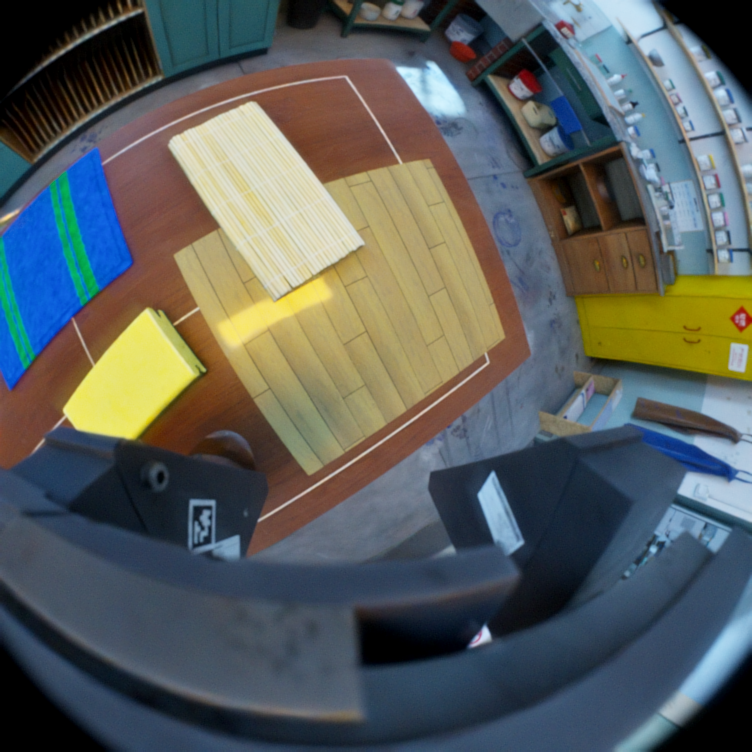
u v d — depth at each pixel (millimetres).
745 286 566
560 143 1140
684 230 927
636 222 1097
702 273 944
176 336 213
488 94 1254
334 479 315
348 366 299
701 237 828
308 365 282
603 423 1473
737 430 624
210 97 174
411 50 979
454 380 361
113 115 491
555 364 1818
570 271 1622
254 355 259
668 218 1001
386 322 309
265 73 189
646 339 1380
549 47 702
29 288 127
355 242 266
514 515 55
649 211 862
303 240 251
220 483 68
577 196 1572
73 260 153
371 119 256
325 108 232
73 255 152
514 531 53
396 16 715
